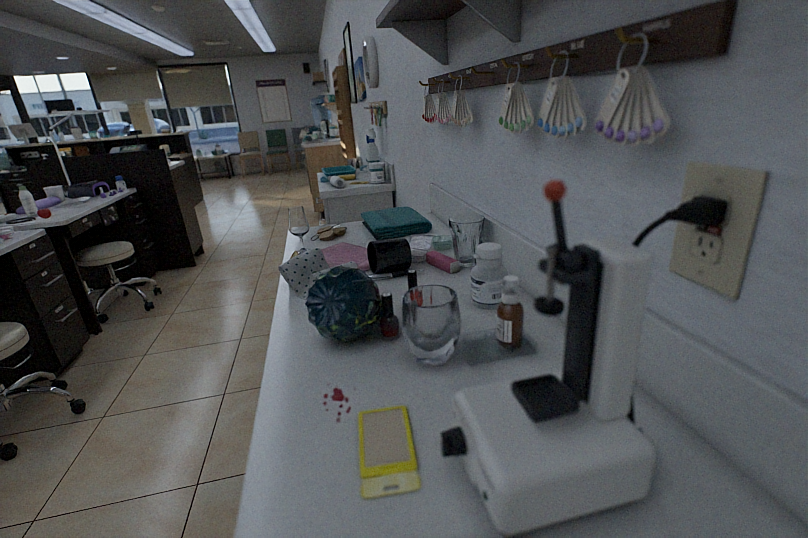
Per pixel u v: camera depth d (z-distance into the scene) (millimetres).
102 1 4146
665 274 485
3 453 1693
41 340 2154
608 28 517
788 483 361
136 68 8111
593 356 370
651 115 433
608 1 510
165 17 4976
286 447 476
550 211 711
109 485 1560
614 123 472
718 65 387
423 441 470
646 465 355
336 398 549
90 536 1371
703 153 415
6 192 5752
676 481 400
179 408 1947
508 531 347
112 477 1594
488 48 854
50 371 2219
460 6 922
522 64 682
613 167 544
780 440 363
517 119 705
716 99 394
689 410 456
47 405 2038
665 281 486
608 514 374
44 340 2157
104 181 3411
